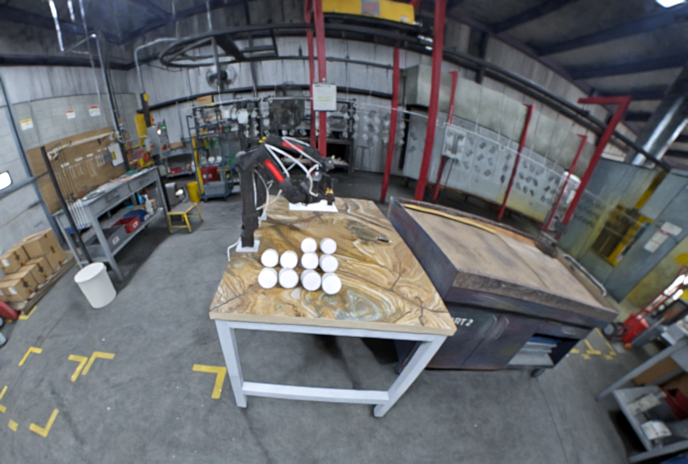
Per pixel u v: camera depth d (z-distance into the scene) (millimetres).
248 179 798
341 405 1248
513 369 1159
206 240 2769
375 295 749
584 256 1965
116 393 1423
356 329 717
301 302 754
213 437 1198
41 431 1226
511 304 659
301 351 1533
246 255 985
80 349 1724
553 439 709
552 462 623
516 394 1028
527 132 1601
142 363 1578
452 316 850
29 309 2207
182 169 5780
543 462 657
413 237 991
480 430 964
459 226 1038
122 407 1350
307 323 723
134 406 1352
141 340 1730
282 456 1098
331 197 924
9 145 1942
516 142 1867
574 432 648
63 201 1622
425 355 743
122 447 1172
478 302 713
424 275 812
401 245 982
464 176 2846
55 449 1145
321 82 1571
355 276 829
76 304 2177
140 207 2901
